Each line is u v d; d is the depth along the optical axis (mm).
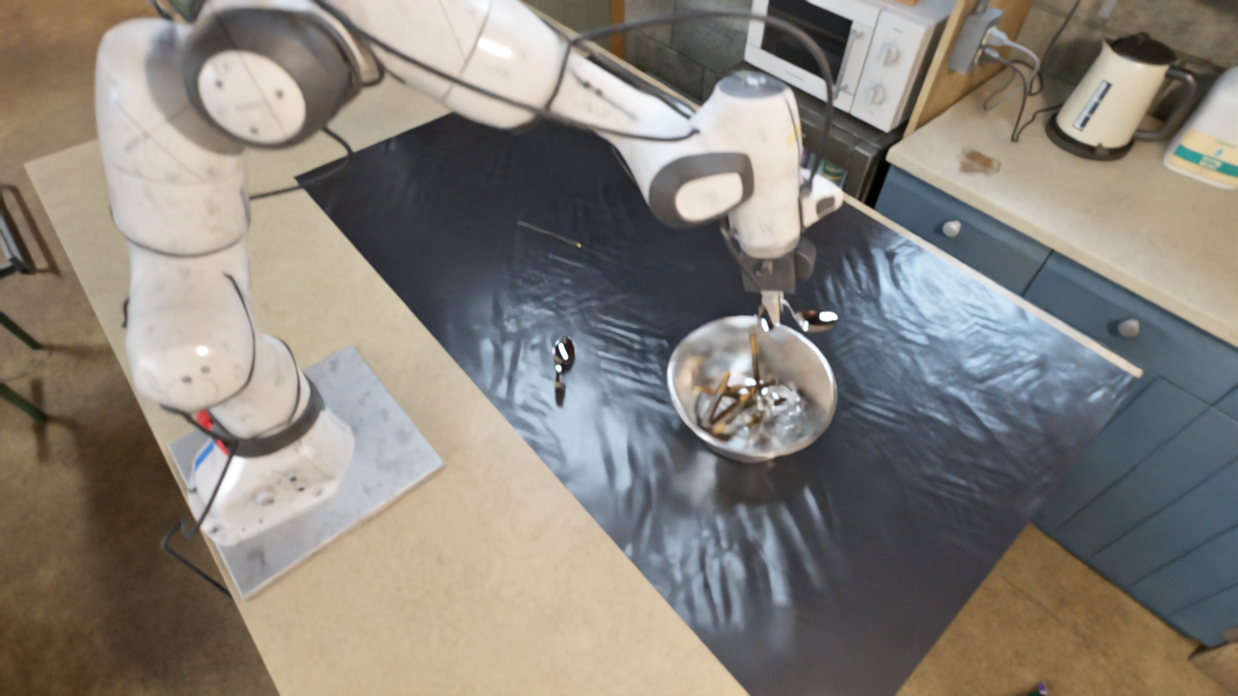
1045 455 1013
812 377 1014
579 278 1237
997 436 1033
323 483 930
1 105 3107
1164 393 1336
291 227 1314
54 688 1553
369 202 1366
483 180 1420
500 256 1271
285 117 487
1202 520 1416
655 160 673
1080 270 1334
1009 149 1488
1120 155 1455
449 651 819
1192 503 1413
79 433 1991
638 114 734
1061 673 1615
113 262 1242
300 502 912
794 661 819
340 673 801
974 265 1509
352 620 840
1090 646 1657
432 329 1150
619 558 898
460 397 1062
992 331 1172
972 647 1650
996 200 1370
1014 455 1012
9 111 3076
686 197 669
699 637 834
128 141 534
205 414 856
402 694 788
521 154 1483
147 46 510
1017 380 1104
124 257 1251
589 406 1054
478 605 855
